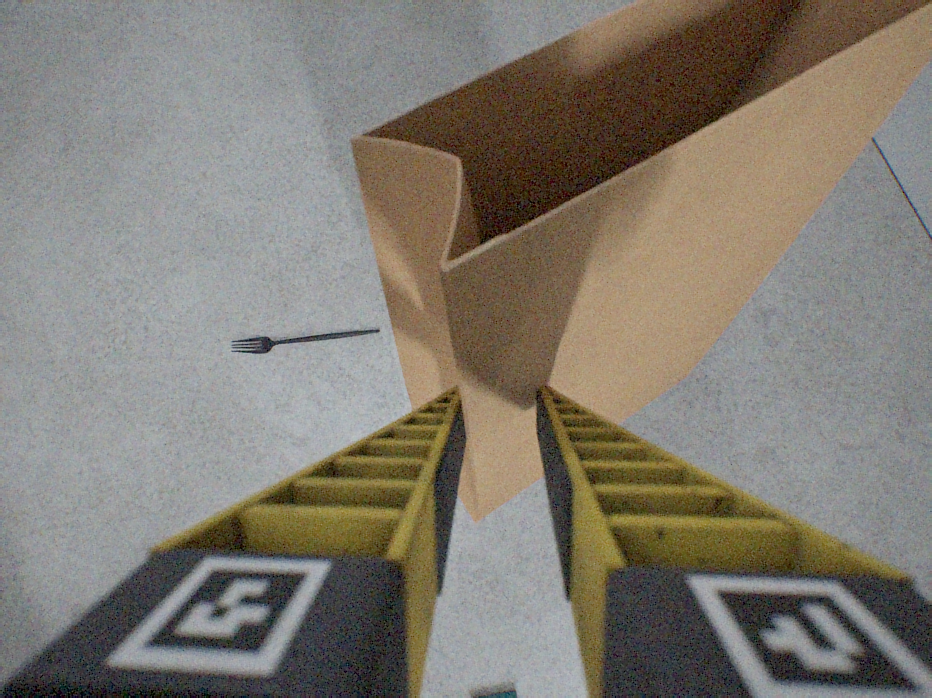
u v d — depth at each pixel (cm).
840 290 59.3
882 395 56.9
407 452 11.8
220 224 65.1
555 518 11.7
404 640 6.8
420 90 67.0
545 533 56.2
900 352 57.6
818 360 58.0
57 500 59.8
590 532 7.6
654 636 5.3
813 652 5.0
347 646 5.3
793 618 5.5
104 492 59.7
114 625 5.6
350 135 66.4
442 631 55.0
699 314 23.4
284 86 68.2
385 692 5.6
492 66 67.1
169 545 7.2
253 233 64.6
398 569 6.7
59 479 60.3
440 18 68.8
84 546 58.7
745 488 55.9
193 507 58.8
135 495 59.4
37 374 62.8
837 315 58.8
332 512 8.3
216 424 60.4
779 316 59.1
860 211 60.8
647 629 5.4
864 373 57.4
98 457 60.5
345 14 69.8
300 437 59.6
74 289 64.6
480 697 52.9
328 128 66.7
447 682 54.0
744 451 56.6
